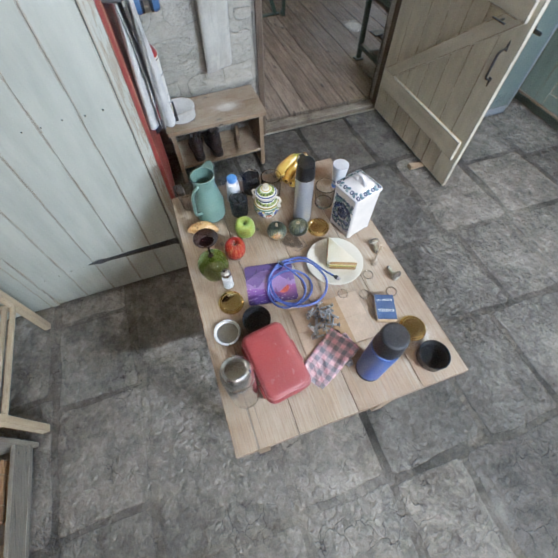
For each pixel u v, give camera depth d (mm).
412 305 1061
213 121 2123
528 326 1808
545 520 1375
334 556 1335
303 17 3804
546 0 1435
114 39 1009
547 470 1465
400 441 1540
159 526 1403
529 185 2349
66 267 1723
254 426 891
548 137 2604
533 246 2081
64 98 1091
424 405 1617
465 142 2048
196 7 1882
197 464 1516
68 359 1788
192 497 1451
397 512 1402
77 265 1737
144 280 2033
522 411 1589
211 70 2073
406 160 2520
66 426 1615
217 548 1359
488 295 1912
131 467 1516
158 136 1770
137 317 1907
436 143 2251
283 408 913
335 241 1181
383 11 3818
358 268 1120
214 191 1156
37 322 1793
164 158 1715
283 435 878
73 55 1006
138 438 1579
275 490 1455
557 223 2165
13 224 1415
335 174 1266
